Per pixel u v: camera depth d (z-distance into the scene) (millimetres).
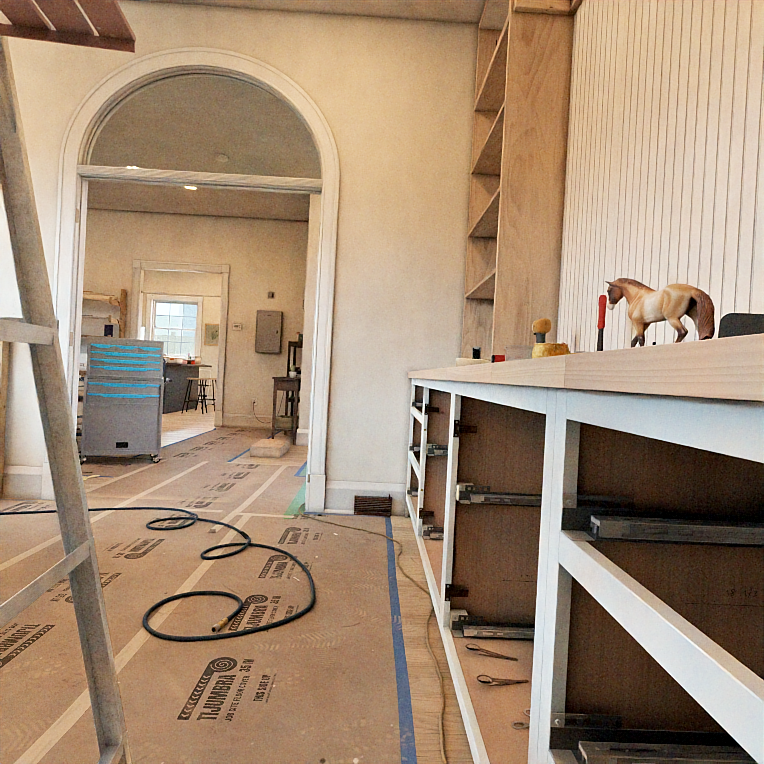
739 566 693
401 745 1286
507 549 1607
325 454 3400
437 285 3425
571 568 624
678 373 381
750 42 1272
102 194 7295
